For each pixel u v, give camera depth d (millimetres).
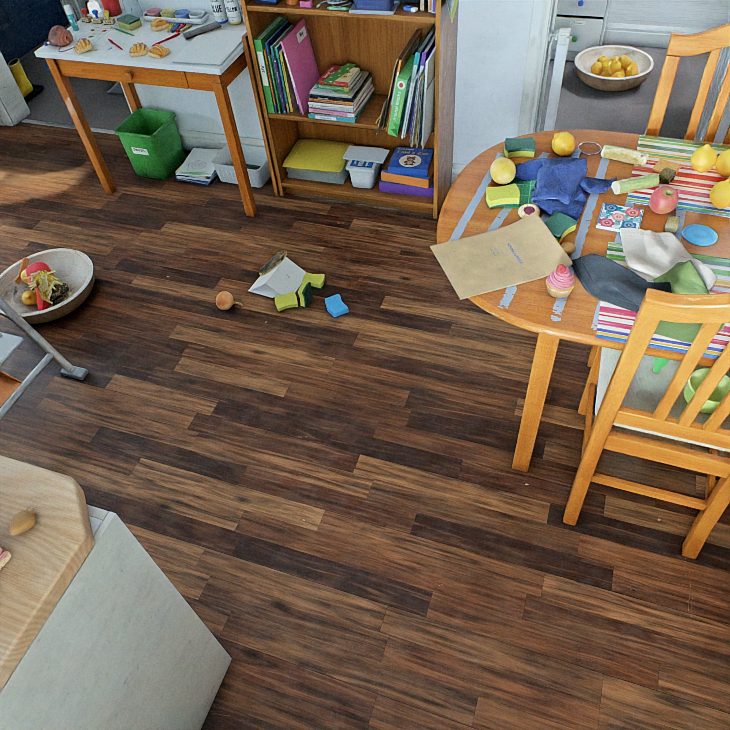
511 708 1620
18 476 1102
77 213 3164
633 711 1597
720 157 1733
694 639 1696
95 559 1060
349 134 3069
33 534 1028
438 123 2575
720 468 1577
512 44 2532
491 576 1843
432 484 2050
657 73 3673
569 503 1878
